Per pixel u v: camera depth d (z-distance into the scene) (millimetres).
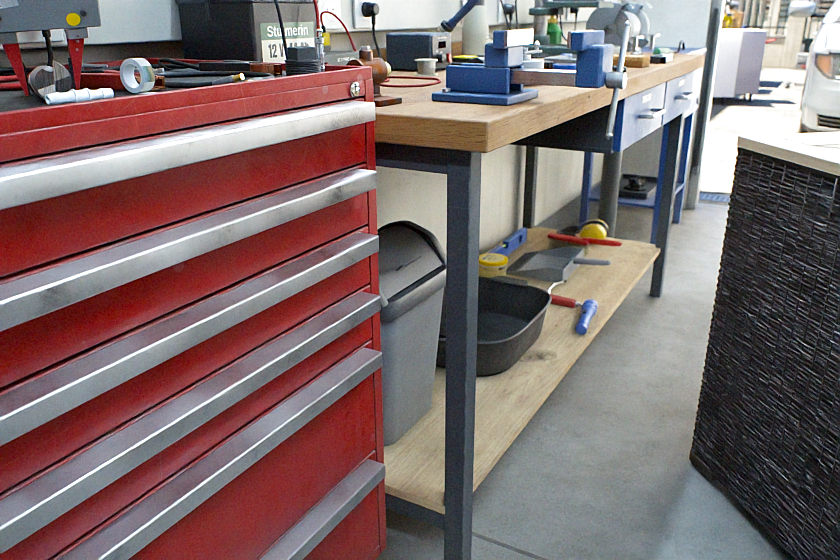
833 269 1223
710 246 3302
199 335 736
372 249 1003
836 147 1331
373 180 974
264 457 923
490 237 2714
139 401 724
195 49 1214
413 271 1406
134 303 697
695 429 1691
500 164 2677
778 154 1333
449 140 1007
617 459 1742
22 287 570
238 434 869
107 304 670
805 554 1347
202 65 971
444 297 2032
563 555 1436
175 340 708
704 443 1658
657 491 1625
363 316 1013
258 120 793
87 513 690
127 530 708
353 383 1020
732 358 1528
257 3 1138
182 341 716
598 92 1400
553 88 1369
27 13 637
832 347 1242
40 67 699
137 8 1145
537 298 1987
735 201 1474
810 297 1285
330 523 1032
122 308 685
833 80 4642
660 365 2201
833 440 1256
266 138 772
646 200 3256
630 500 1596
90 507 692
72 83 722
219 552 876
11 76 922
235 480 879
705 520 1531
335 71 913
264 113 812
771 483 1432
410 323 1392
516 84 1196
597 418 1917
